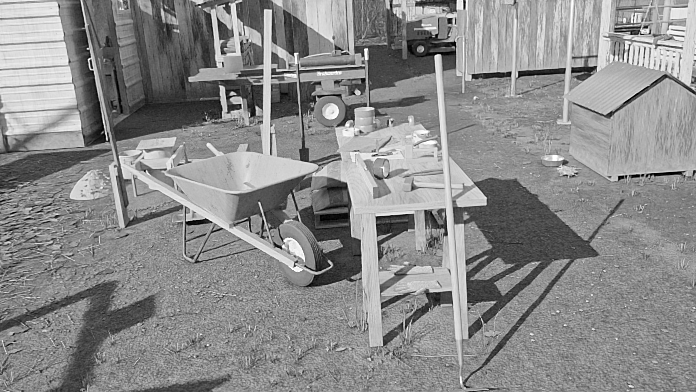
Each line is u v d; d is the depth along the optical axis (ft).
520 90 31.464
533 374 8.922
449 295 10.805
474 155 20.354
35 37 23.271
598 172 17.747
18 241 15.013
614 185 16.707
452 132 23.585
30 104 24.085
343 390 8.819
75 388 9.208
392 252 13.289
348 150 11.736
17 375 9.619
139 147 18.057
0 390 9.266
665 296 10.879
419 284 9.817
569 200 15.771
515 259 12.651
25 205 17.642
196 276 12.651
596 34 35.260
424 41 49.220
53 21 23.153
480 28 34.734
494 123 24.749
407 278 10.169
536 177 17.732
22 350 10.312
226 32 33.075
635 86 16.410
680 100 16.357
